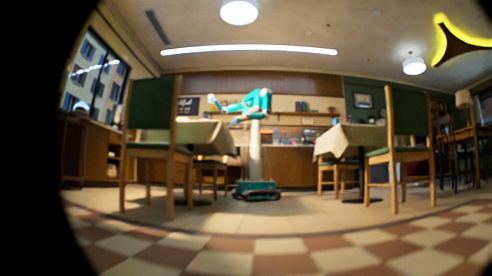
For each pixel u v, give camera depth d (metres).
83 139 1.580
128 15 2.424
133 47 3.178
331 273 0.520
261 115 2.353
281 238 0.921
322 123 5.024
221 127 1.698
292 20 3.353
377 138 1.907
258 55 4.537
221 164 2.655
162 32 3.206
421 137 5.213
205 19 3.122
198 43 3.834
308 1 2.851
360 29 3.490
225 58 4.565
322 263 0.604
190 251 0.646
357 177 4.709
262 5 2.935
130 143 1.138
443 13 2.472
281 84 5.045
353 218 1.314
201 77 4.845
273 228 1.122
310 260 0.637
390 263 0.524
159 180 3.718
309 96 5.100
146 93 1.168
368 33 3.583
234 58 4.600
